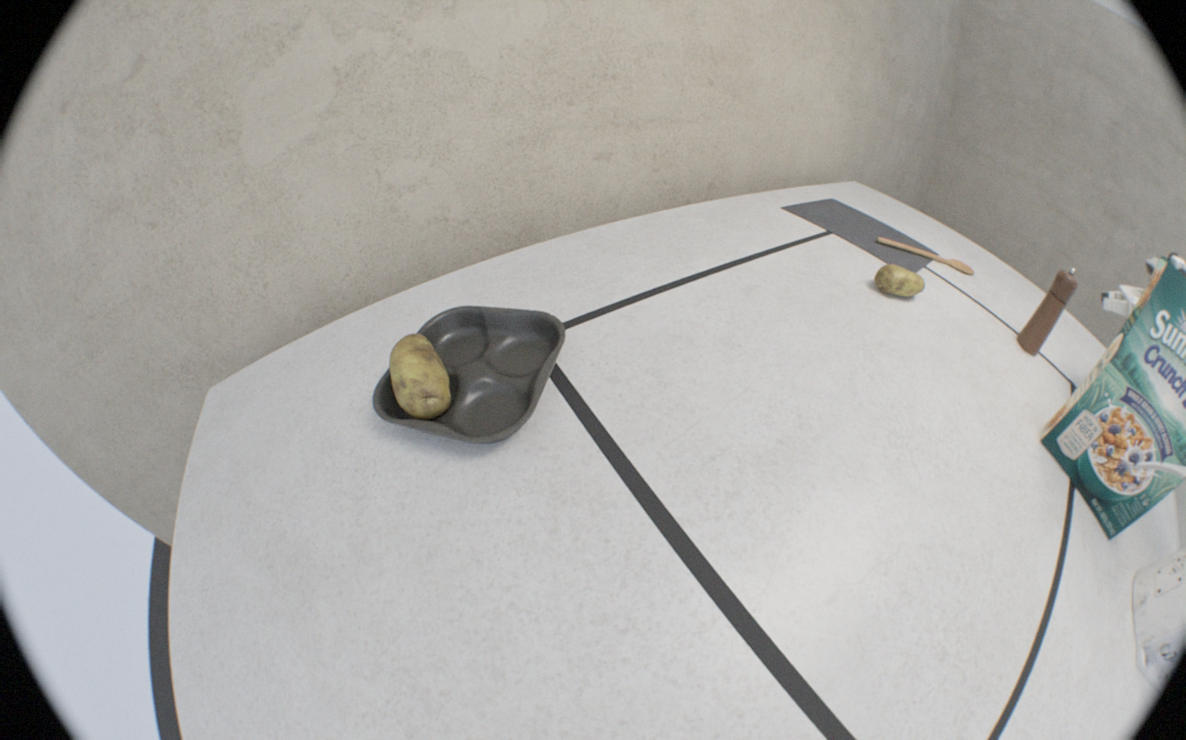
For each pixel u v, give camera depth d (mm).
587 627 205
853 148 1035
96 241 171
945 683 126
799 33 615
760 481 275
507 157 559
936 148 1469
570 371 374
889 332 404
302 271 475
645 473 288
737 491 271
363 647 182
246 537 228
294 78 288
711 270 511
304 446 309
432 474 291
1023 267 1306
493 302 473
